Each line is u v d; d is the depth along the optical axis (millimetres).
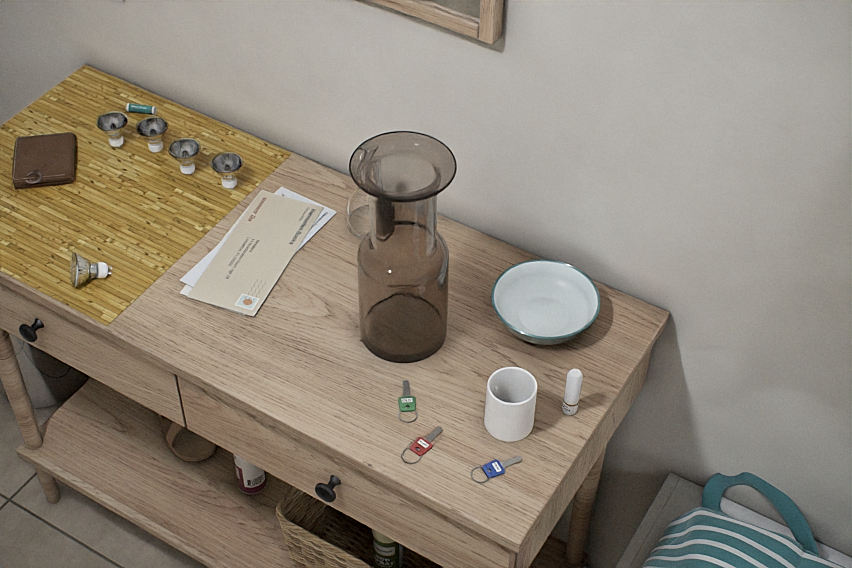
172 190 1924
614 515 2151
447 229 1875
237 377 1669
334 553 2022
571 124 1650
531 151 1719
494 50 1641
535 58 1613
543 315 1747
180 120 2043
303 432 1608
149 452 2342
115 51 2086
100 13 2043
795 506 1881
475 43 1651
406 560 2186
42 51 2200
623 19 1502
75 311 1747
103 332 1733
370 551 2195
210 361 1687
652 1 1465
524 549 1602
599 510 2165
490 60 1656
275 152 1991
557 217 1772
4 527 2433
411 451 1589
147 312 1748
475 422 1623
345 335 1724
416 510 1608
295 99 1917
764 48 1424
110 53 2097
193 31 1945
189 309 1753
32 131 2017
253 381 1664
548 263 1772
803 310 1636
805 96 1434
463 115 1746
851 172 1465
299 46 1837
